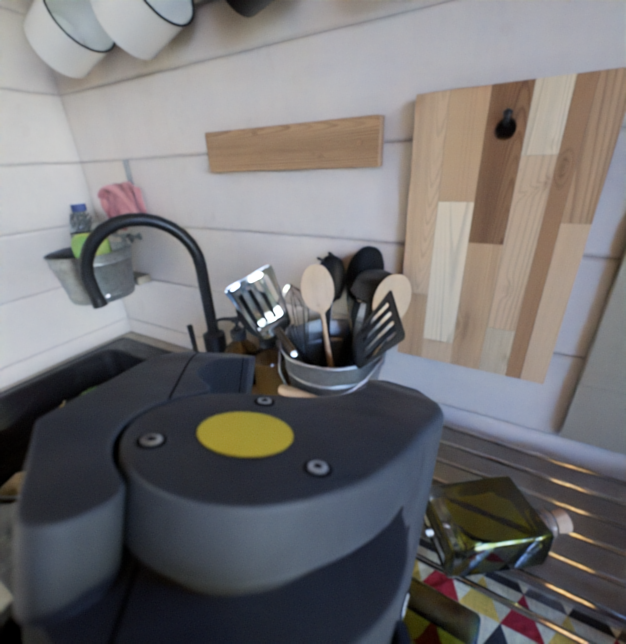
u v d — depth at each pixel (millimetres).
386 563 56
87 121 784
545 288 441
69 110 800
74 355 931
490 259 459
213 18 543
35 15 563
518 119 388
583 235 400
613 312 423
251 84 556
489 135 407
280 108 548
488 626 358
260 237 670
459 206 452
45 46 590
